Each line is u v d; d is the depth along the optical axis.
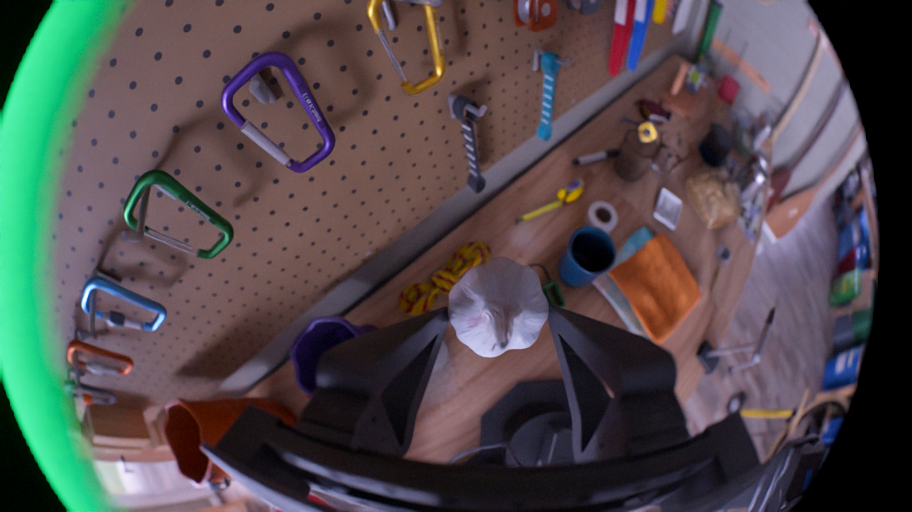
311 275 0.347
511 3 0.210
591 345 0.076
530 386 0.393
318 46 0.156
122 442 0.158
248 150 0.180
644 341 0.066
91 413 0.122
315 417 0.063
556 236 0.492
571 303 0.439
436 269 0.515
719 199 0.363
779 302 0.795
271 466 0.054
